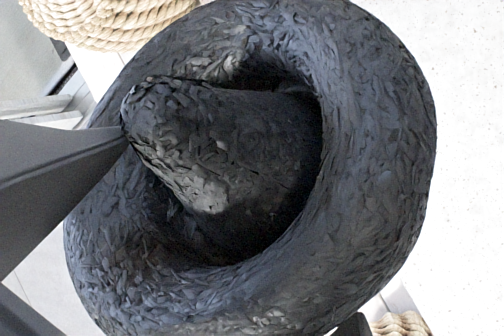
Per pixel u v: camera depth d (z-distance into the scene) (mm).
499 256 348
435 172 362
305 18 142
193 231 168
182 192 140
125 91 174
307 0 144
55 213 124
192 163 132
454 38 342
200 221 149
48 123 1781
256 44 157
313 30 139
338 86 127
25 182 91
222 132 132
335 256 113
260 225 142
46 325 67
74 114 1855
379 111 118
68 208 132
